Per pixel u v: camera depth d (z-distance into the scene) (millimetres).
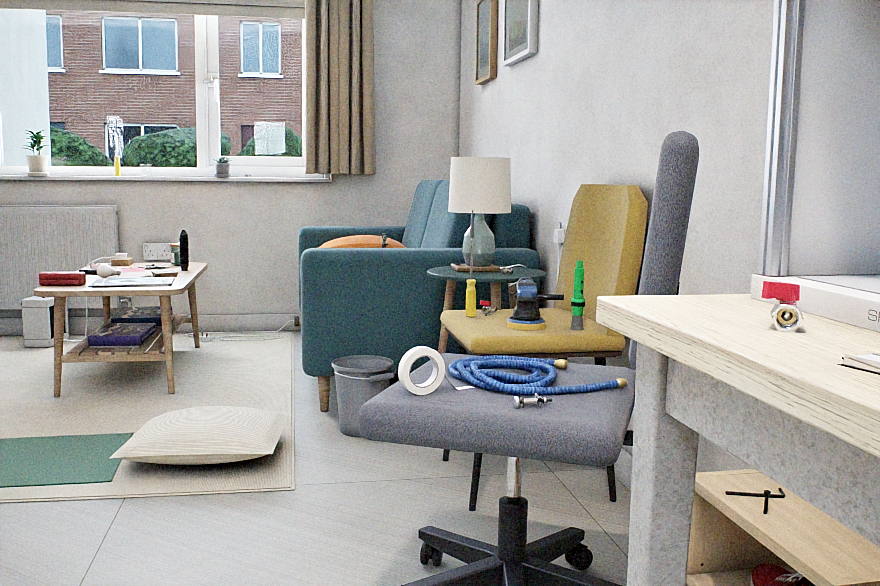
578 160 2643
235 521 1995
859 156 773
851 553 1070
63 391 3130
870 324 620
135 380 3324
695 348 594
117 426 2707
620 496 2195
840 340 578
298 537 1914
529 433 1258
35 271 4140
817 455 516
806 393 463
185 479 2245
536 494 2204
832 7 745
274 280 4467
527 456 1268
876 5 753
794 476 540
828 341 574
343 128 4285
